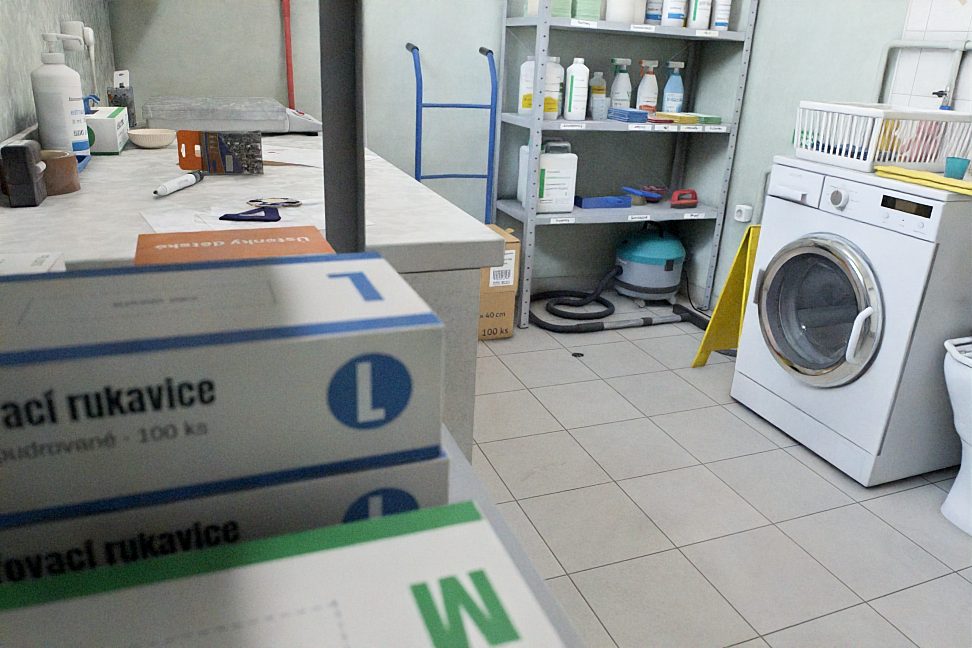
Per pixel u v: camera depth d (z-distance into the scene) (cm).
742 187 310.6
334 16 65.2
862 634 146.8
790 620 150.0
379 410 30.8
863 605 155.0
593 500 188.2
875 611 153.4
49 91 111.2
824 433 209.7
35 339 26.9
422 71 290.3
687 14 292.4
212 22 256.5
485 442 213.5
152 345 26.9
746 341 238.0
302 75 274.2
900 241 180.2
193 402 27.5
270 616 23.1
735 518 183.5
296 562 25.6
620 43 317.6
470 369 87.3
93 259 67.6
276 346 28.0
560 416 231.2
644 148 341.2
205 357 27.1
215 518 29.4
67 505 27.0
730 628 147.2
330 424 30.2
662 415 235.3
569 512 182.7
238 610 23.3
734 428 229.2
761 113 295.7
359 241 72.7
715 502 189.9
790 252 209.9
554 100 278.1
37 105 112.4
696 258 345.2
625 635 144.2
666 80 332.6
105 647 21.5
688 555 168.8
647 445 216.5
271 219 83.6
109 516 27.6
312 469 30.6
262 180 109.3
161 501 28.6
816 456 214.8
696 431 226.1
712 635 145.1
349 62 67.1
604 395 247.2
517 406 236.3
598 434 221.4
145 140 133.0
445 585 24.9
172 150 134.3
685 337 302.9
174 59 256.2
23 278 33.5
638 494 191.8
